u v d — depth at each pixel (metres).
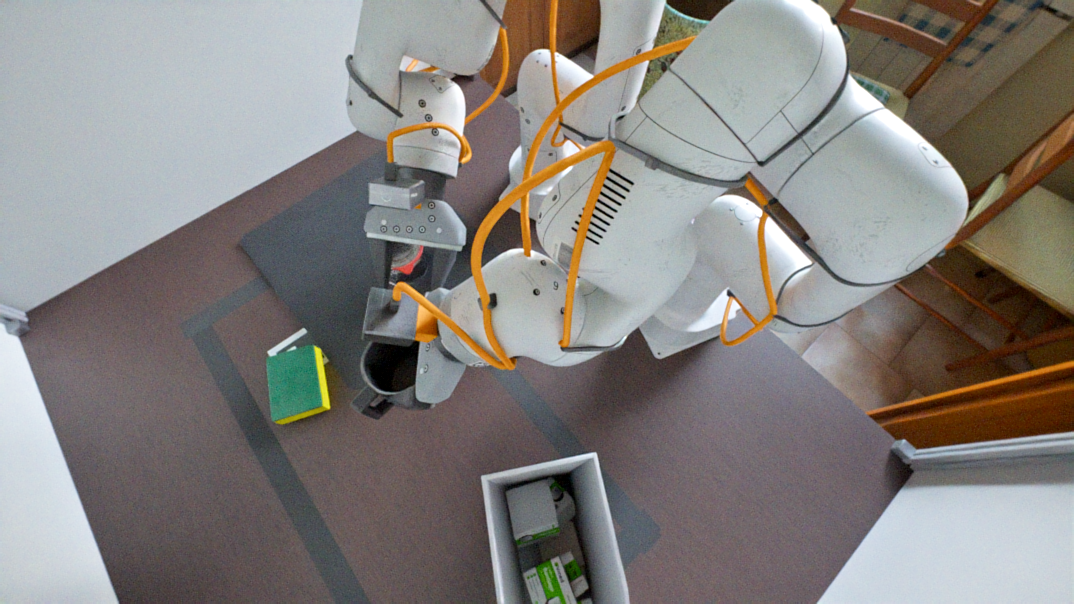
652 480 0.615
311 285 0.736
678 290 0.589
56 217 0.651
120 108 0.610
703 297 0.573
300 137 0.820
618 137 0.262
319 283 0.737
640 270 0.289
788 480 0.616
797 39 0.208
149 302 0.725
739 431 0.644
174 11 0.576
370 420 0.647
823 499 0.606
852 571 0.553
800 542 0.583
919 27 1.492
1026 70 1.449
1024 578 0.382
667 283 0.305
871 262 0.272
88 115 0.592
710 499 0.605
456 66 0.434
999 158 1.641
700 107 0.230
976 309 1.654
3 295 0.677
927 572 0.465
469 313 0.333
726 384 0.673
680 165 0.243
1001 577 0.398
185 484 0.608
